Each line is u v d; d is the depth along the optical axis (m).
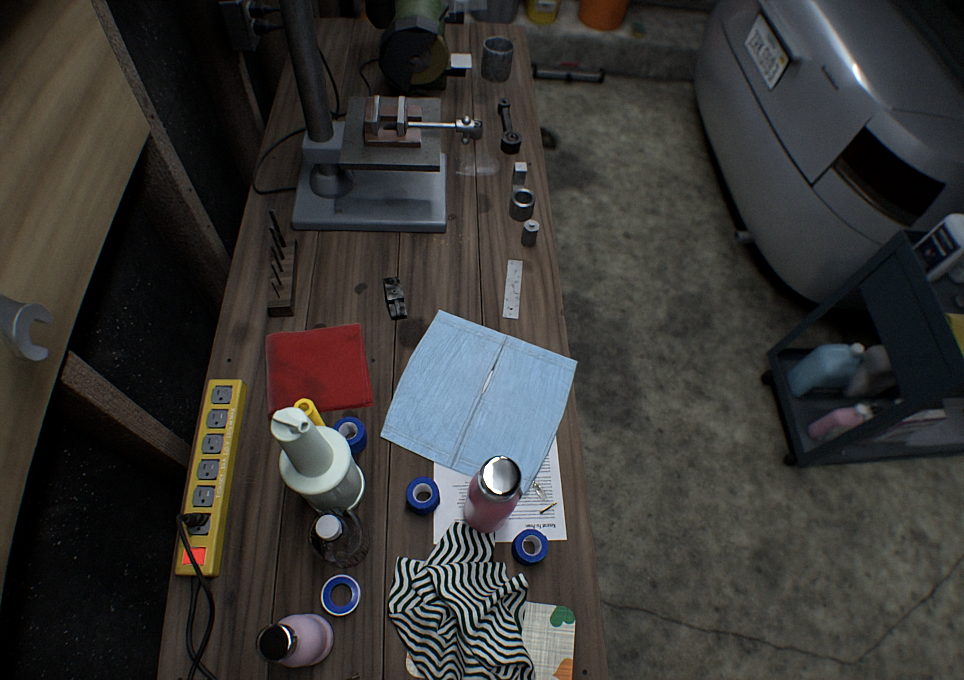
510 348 0.971
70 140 0.526
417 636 0.723
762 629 1.607
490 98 1.304
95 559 0.722
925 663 1.572
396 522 0.814
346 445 0.694
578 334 2.061
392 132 0.946
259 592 0.748
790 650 1.580
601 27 2.738
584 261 2.233
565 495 0.857
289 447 0.572
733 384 2.018
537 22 2.724
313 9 1.709
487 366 0.950
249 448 0.847
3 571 0.423
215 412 0.832
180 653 0.697
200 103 1.073
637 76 2.887
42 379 0.497
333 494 0.702
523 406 0.919
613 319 2.108
